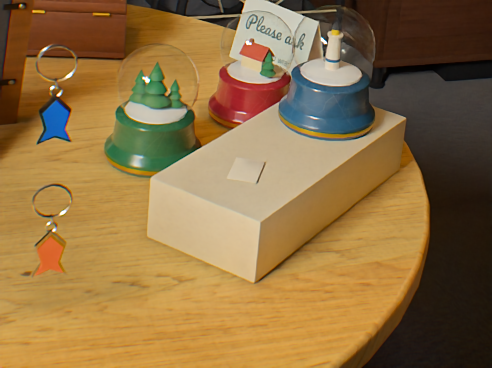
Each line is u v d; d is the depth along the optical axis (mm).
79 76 1390
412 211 1190
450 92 3305
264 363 956
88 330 973
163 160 1195
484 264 2541
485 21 3273
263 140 1162
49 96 1337
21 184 1164
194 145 1226
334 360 969
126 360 944
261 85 1299
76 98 1339
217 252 1061
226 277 1056
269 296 1037
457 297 2421
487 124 3147
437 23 3218
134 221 1123
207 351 963
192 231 1069
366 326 1013
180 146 1204
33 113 1297
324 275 1074
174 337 975
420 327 2318
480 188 2833
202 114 1333
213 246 1062
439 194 2787
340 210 1161
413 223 1169
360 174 1179
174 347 964
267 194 1071
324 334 997
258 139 1163
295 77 1185
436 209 2724
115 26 1421
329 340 991
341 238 1131
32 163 1201
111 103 1336
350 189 1168
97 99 1342
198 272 1059
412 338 2285
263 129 1183
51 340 958
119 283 1033
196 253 1074
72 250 1071
